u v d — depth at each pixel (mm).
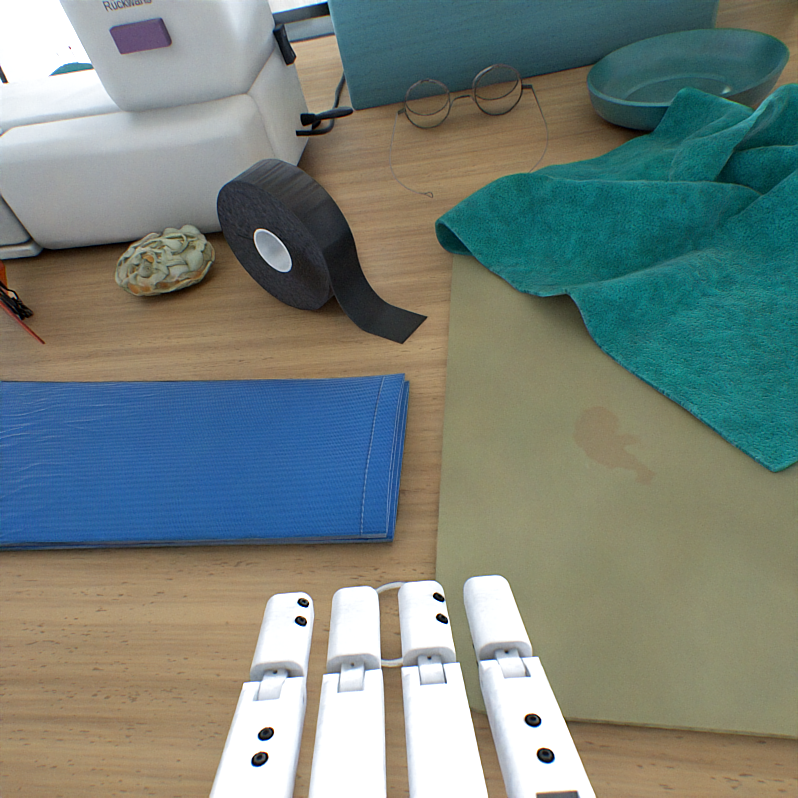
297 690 151
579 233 344
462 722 135
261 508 263
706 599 207
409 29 530
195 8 378
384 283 379
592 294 296
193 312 398
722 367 272
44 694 235
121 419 320
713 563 215
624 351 290
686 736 185
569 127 472
